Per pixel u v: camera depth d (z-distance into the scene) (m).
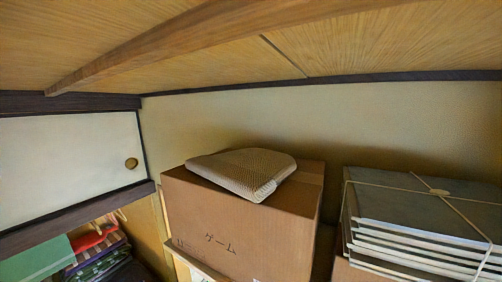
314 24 0.134
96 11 0.103
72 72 0.271
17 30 0.113
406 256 0.164
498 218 0.159
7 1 0.079
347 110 0.359
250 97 0.476
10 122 0.456
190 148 0.666
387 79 0.302
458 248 0.145
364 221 0.182
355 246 0.191
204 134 0.606
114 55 0.177
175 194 0.310
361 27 0.135
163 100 0.692
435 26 0.122
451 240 0.147
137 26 0.129
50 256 0.820
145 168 0.885
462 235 0.141
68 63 0.217
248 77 0.371
